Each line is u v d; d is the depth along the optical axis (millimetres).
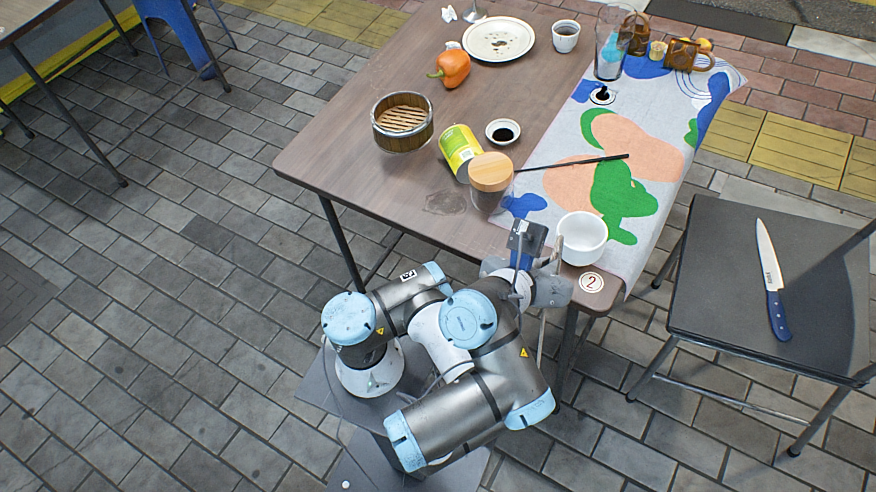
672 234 1975
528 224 741
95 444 1765
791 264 1339
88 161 2507
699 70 1320
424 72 1446
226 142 2482
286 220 2196
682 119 1259
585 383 1709
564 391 1704
